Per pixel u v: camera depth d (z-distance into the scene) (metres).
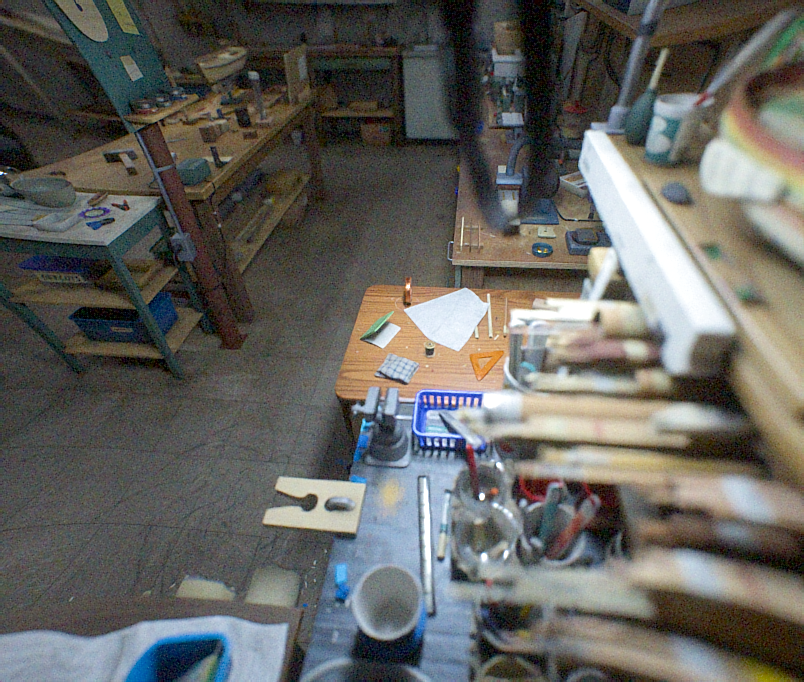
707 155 0.468
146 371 2.205
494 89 2.443
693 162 0.687
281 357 2.263
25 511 1.687
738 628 0.311
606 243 1.284
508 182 1.414
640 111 0.707
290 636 0.710
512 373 0.784
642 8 1.113
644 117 0.707
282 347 2.320
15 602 1.486
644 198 0.554
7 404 2.070
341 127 4.987
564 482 0.825
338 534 0.781
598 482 0.786
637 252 0.507
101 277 1.940
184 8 4.330
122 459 1.823
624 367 0.533
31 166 4.105
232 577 1.471
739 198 0.426
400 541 0.773
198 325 2.468
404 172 4.061
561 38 3.012
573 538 0.673
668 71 1.290
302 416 1.977
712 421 0.381
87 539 1.588
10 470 1.817
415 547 0.765
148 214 1.857
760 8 0.895
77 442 1.893
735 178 0.419
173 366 2.089
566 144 1.357
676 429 0.385
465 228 1.407
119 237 1.708
